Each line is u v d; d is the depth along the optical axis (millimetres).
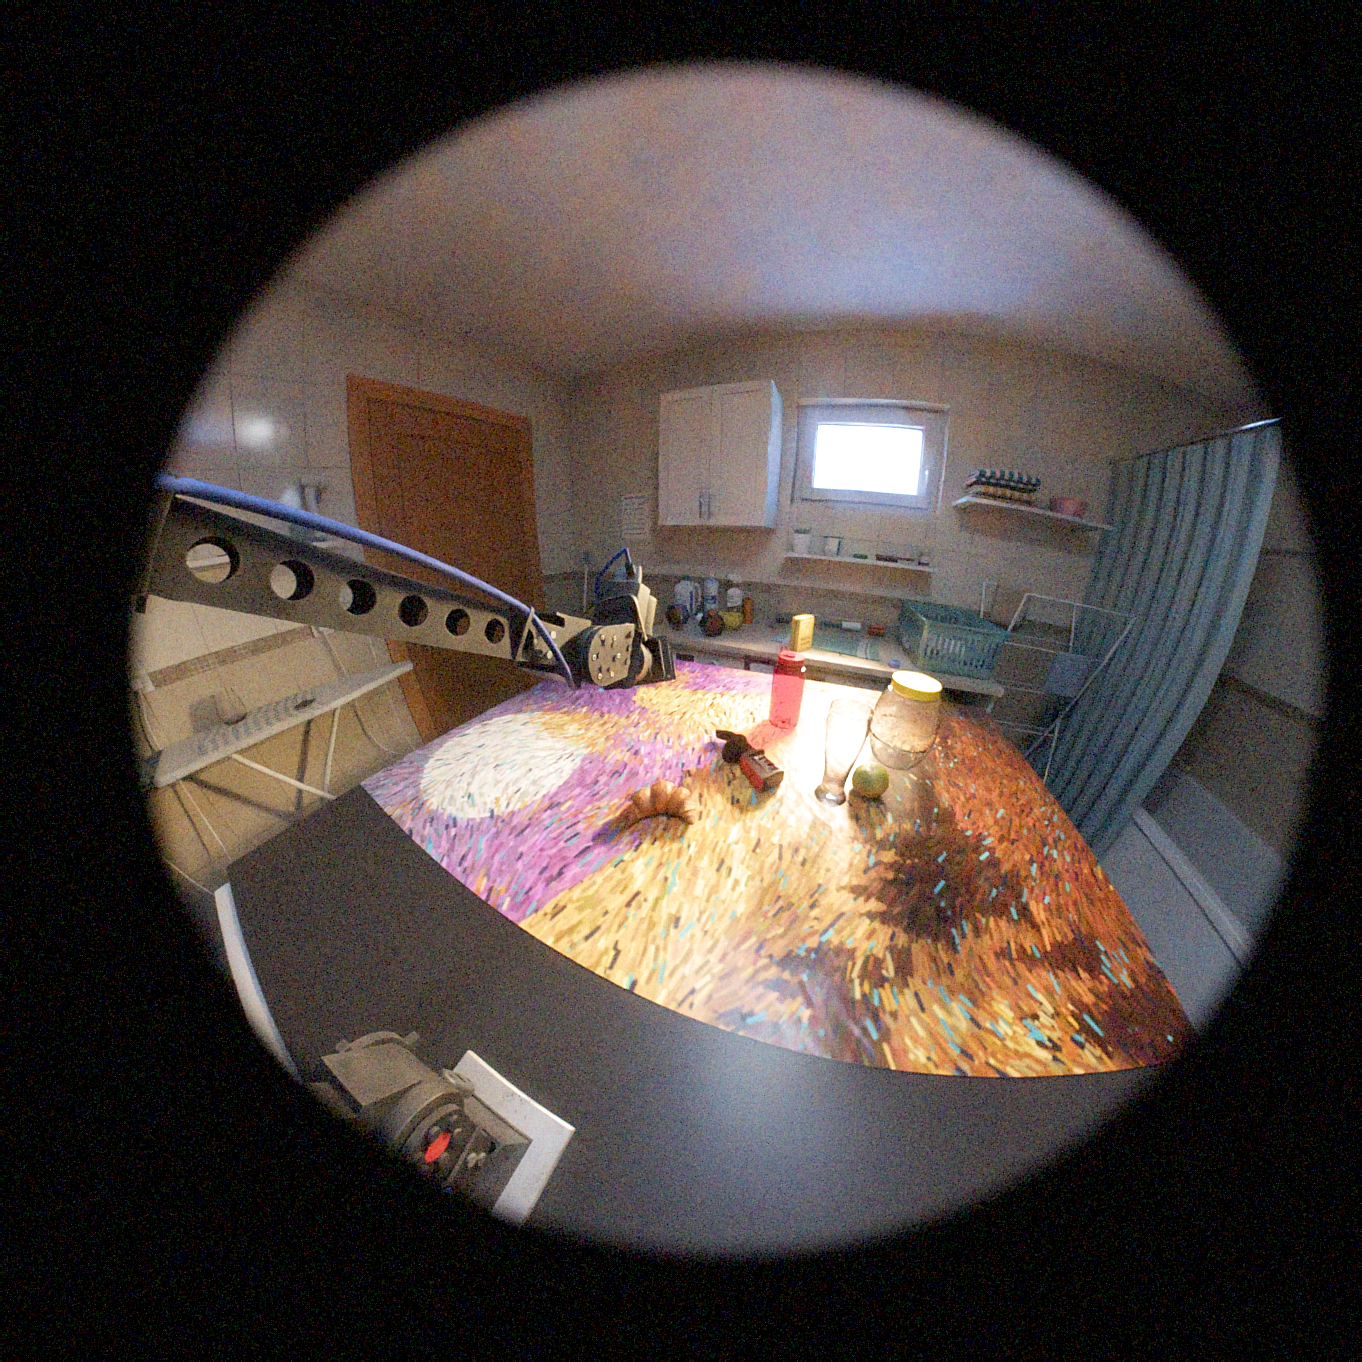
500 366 1281
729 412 1294
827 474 1587
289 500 644
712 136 345
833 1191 104
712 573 1919
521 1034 210
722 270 872
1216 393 544
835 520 1578
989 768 665
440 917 305
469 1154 75
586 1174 109
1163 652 715
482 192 388
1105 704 998
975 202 400
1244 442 333
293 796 747
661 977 296
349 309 560
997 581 1388
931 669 1155
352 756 1002
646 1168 122
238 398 375
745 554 1809
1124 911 282
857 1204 91
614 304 1048
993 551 1348
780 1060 217
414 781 525
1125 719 863
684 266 847
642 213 587
